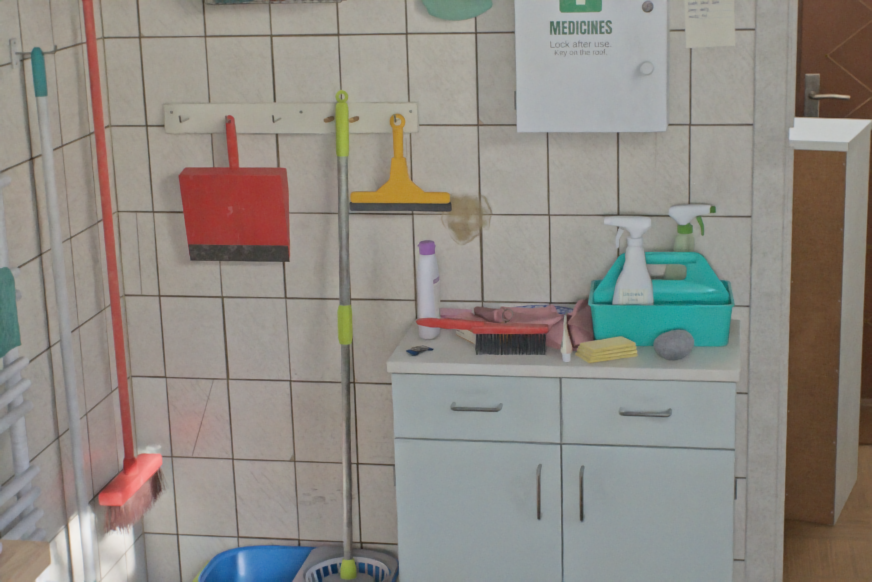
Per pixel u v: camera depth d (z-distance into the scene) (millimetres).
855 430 4792
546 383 3348
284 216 3690
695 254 3464
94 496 3725
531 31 3409
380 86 3636
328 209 3732
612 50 3388
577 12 3381
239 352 3864
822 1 5291
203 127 3716
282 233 3709
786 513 4607
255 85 3688
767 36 3441
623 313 3414
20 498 3142
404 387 3407
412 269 3732
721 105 3510
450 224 3686
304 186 3728
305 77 3662
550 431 3373
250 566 3929
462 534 3469
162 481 3908
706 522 3362
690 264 3474
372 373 3816
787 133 3495
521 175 3630
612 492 3383
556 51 3410
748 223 3565
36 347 3398
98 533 3749
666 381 3300
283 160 3722
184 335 3878
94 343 3706
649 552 3402
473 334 3484
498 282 3703
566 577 3451
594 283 3608
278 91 3682
